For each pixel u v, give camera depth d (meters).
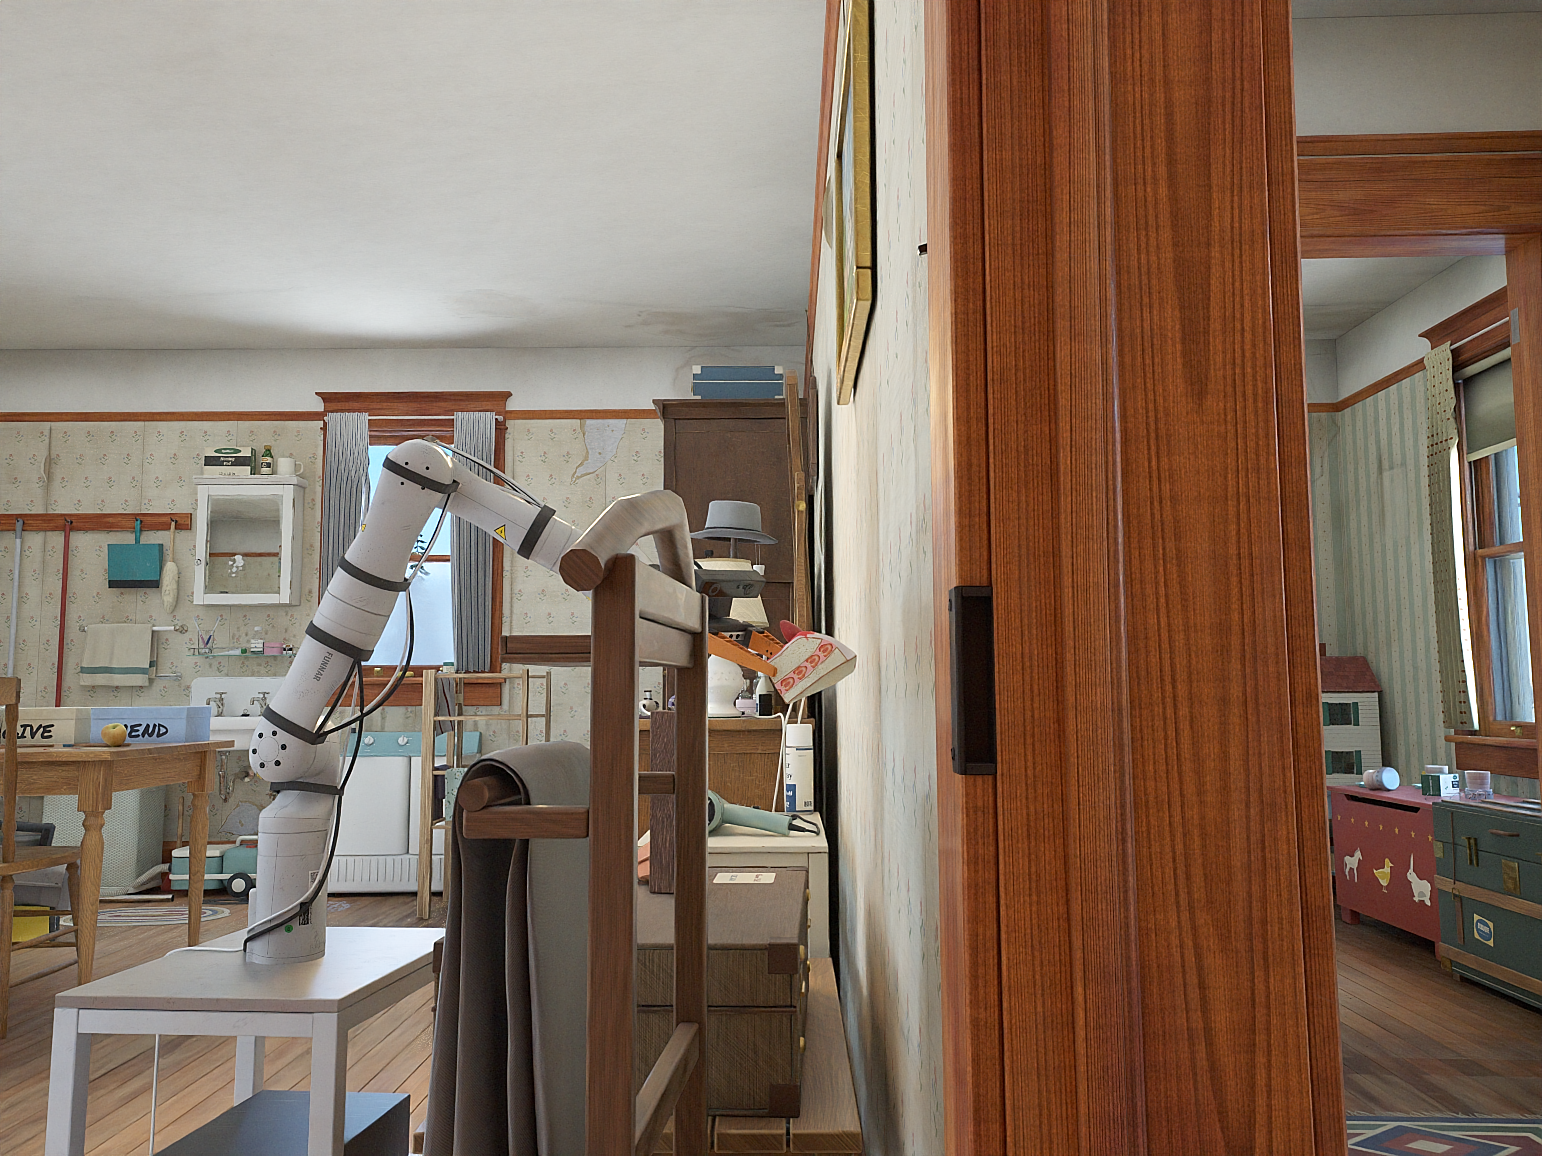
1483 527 5.146
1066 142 0.721
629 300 5.610
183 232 4.788
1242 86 0.735
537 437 6.321
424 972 1.771
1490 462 5.131
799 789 2.709
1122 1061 0.671
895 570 1.341
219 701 6.091
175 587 6.215
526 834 0.889
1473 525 5.158
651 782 1.264
